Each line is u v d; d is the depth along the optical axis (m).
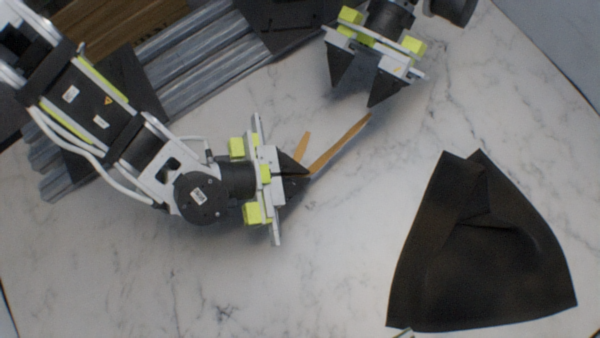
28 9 0.414
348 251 0.703
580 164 0.689
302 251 0.714
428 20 0.823
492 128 0.734
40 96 0.434
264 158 0.623
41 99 0.436
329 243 0.712
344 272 0.693
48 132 0.442
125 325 0.714
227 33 0.831
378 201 0.723
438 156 0.732
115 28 1.512
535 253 0.641
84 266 0.760
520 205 0.683
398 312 0.659
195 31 0.875
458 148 0.732
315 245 0.714
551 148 0.706
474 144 0.730
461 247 0.677
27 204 0.822
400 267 0.681
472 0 0.545
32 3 1.983
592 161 0.687
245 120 0.808
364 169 0.744
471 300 0.648
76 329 0.723
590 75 0.686
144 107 0.797
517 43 0.781
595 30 0.613
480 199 0.690
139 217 0.776
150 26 1.599
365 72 0.805
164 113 0.785
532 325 0.620
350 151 0.758
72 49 0.437
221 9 0.855
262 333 0.679
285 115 0.799
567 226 0.660
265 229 0.735
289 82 0.821
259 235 0.733
